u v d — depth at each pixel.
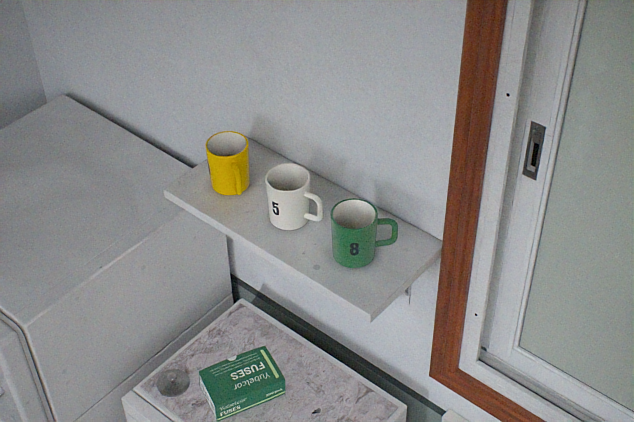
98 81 2.186
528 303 1.693
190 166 2.112
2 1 2.187
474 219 1.560
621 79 1.314
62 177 2.040
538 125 1.442
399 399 2.046
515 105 1.390
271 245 1.658
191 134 2.036
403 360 1.953
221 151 1.773
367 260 1.607
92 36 2.095
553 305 1.652
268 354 1.904
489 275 1.633
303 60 1.654
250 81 1.791
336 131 1.698
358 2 1.488
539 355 1.750
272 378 1.859
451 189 1.546
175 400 1.884
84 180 2.032
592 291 1.570
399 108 1.555
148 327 2.033
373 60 1.536
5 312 1.760
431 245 1.651
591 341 1.636
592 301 1.583
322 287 1.586
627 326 1.559
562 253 1.570
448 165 1.550
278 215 1.663
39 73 2.364
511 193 1.552
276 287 2.144
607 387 1.672
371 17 1.487
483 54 1.352
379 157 1.656
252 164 1.827
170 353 2.144
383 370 2.027
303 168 1.666
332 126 1.698
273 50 1.695
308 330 2.151
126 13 1.953
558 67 1.361
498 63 1.361
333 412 1.856
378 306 1.547
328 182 1.783
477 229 1.588
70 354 1.865
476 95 1.403
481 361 1.823
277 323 2.034
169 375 1.898
